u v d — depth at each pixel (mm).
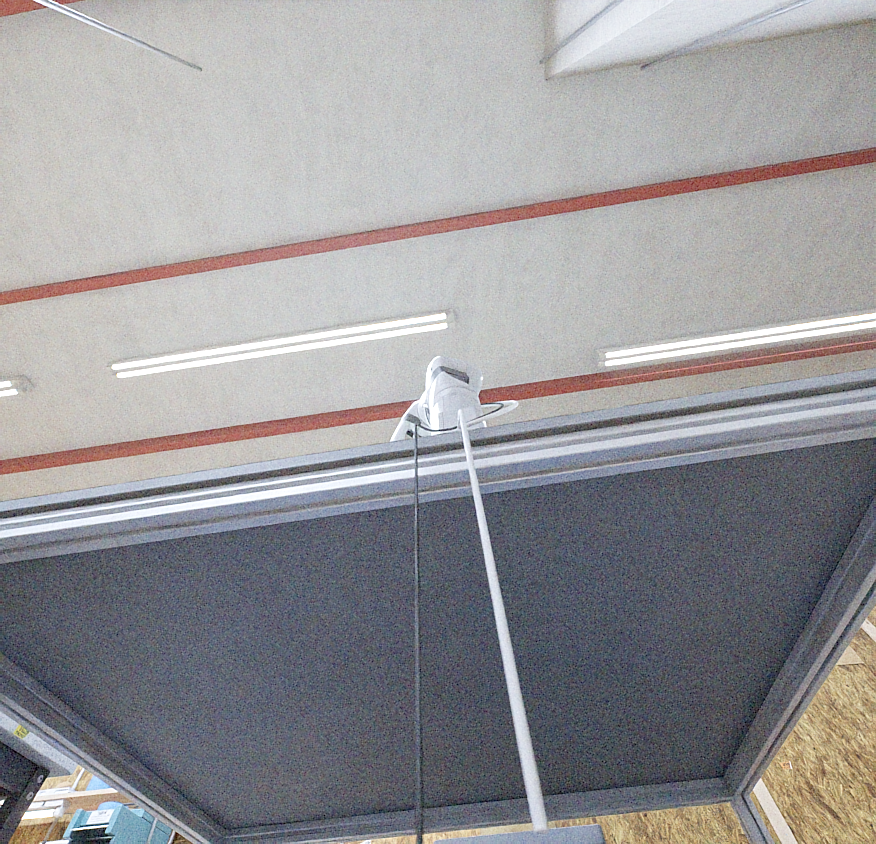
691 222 2622
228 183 2421
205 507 519
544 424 536
